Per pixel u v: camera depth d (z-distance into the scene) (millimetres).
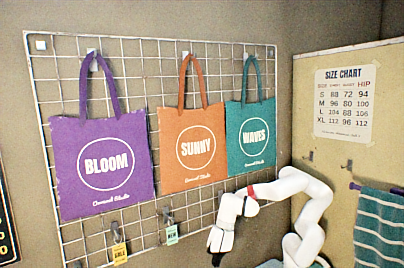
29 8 817
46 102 855
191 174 1121
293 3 1407
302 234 1128
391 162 1097
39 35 839
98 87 952
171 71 1092
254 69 1325
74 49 895
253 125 1264
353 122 1211
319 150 1393
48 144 893
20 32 813
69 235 968
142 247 1131
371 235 977
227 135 1207
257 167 1327
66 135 850
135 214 1093
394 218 890
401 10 1776
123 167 959
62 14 864
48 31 850
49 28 850
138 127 976
